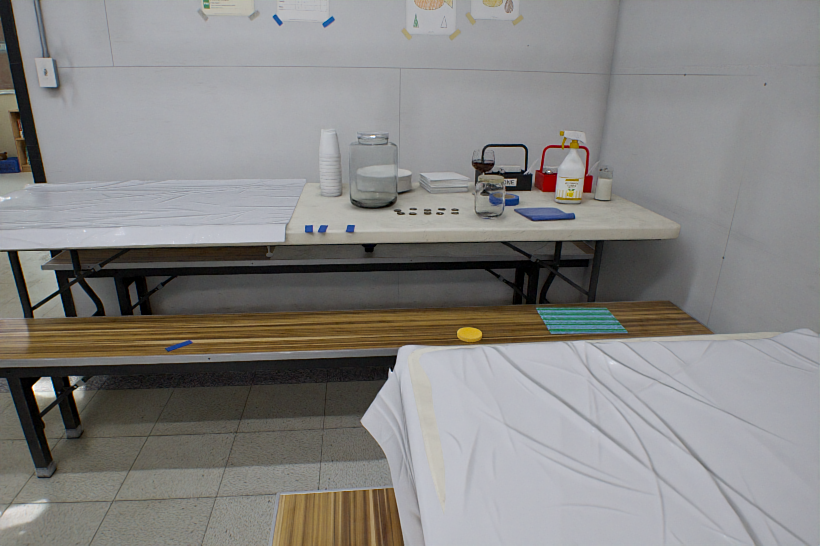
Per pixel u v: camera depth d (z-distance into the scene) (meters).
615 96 2.316
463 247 2.401
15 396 1.447
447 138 2.381
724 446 0.650
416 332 1.595
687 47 1.789
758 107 1.473
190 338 1.528
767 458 0.627
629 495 0.572
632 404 0.737
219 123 2.248
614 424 0.693
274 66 2.190
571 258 2.339
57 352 1.429
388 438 0.835
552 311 1.747
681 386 0.781
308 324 1.632
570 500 0.564
